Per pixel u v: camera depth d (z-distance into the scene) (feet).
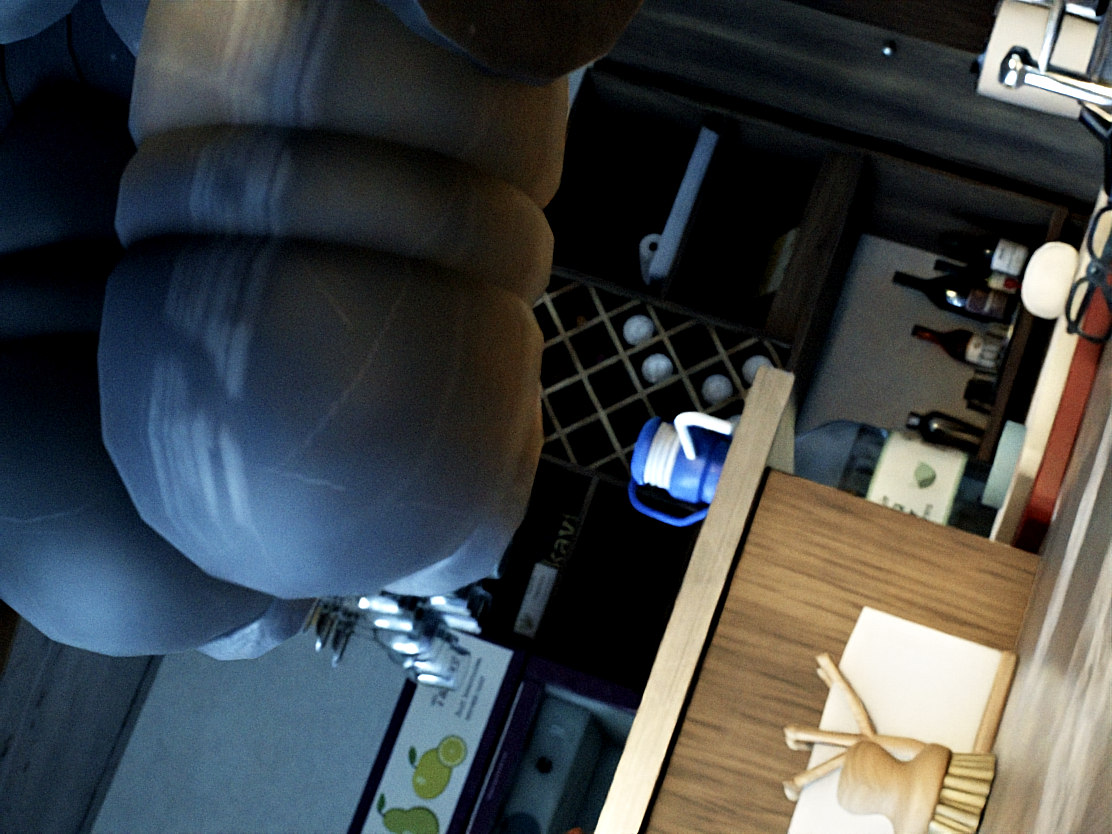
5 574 0.252
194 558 0.215
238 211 0.203
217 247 0.203
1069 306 4.925
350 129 0.204
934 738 4.544
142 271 0.207
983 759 4.006
